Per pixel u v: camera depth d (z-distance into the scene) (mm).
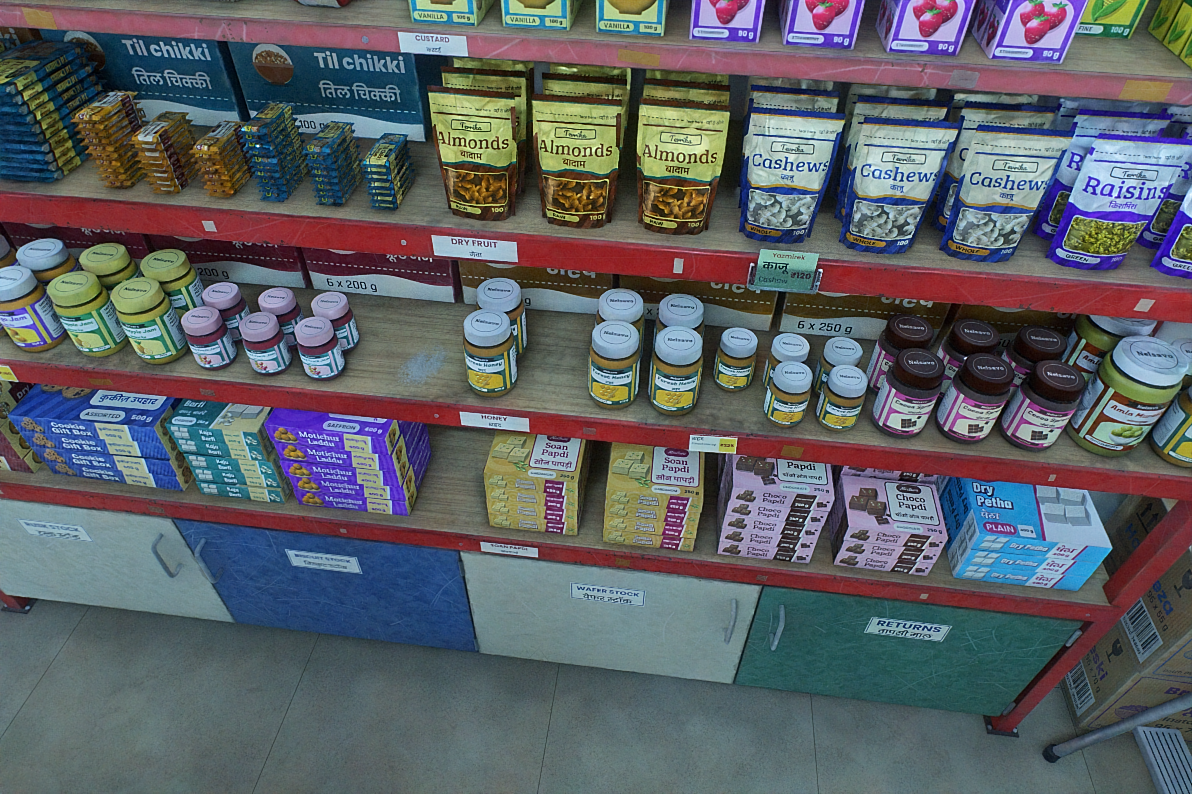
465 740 1698
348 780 1632
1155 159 844
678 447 1187
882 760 1685
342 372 1237
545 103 887
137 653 1829
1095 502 1723
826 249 947
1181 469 1122
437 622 1671
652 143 901
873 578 1383
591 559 1430
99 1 839
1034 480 1144
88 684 1772
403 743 1690
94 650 1832
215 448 1388
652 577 1448
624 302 1181
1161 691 1586
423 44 801
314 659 1827
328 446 1339
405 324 1329
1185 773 1447
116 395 1429
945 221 969
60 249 1254
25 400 1415
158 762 1651
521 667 1823
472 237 962
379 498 1437
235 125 1007
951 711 1767
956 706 1656
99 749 1668
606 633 1617
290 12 826
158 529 1540
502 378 1174
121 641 1850
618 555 1411
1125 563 1320
